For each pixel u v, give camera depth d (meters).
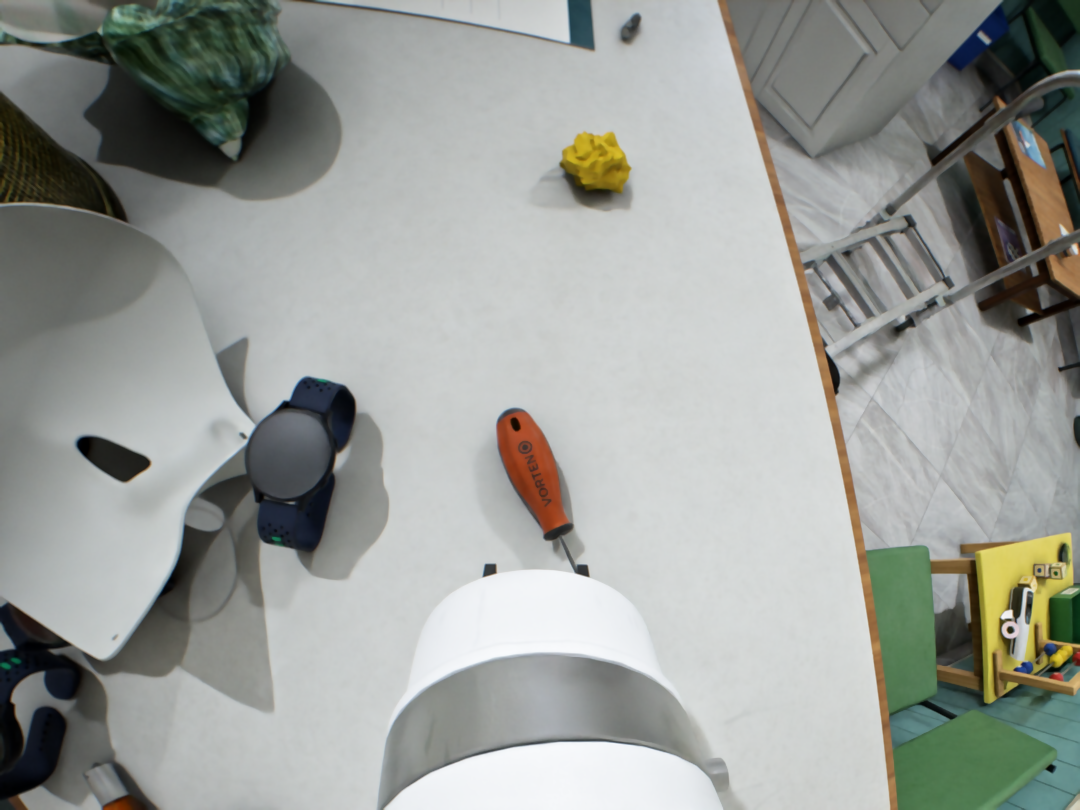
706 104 0.148
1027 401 1.774
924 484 1.514
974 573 1.094
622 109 0.129
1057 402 1.935
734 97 0.153
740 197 0.189
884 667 0.946
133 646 0.088
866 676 0.344
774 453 0.260
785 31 0.493
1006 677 1.130
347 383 0.125
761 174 0.188
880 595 0.893
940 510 1.587
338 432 0.129
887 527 1.467
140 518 0.069
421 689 0.062
